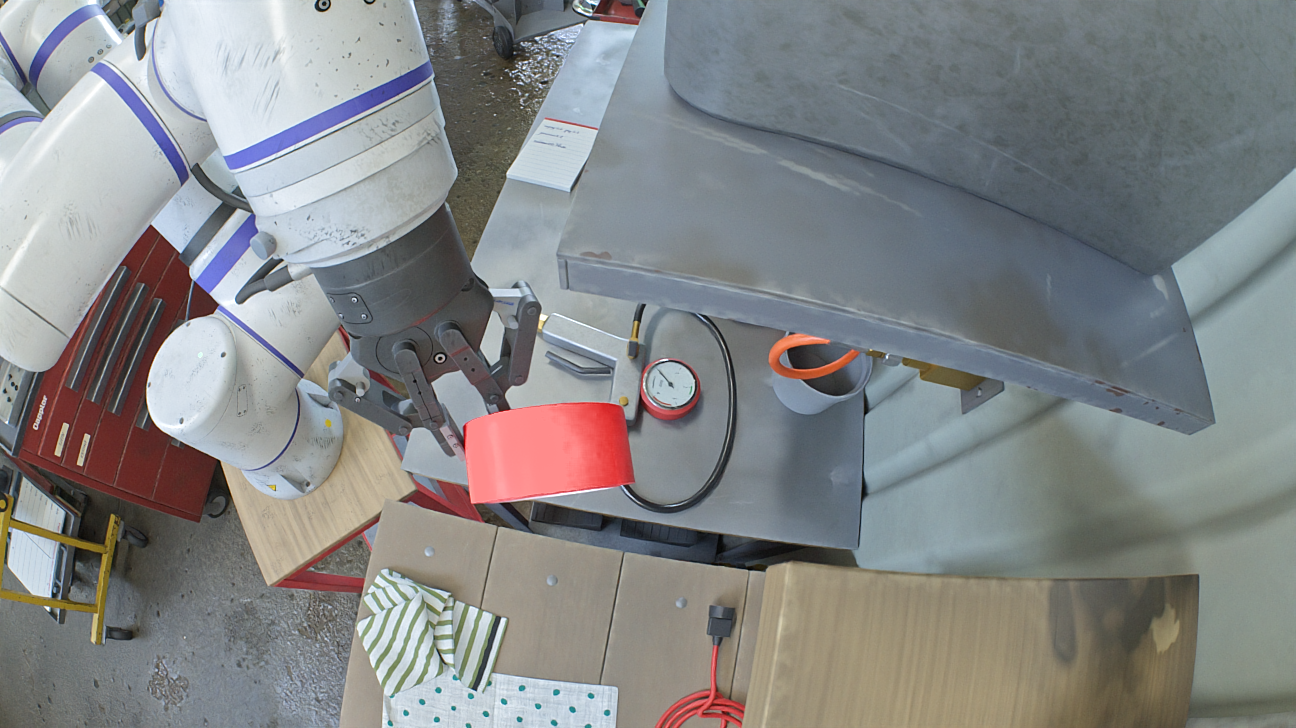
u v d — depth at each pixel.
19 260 0.107
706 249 0.151
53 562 0.837
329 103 0.143
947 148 0.154
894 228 0.162
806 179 0.167
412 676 0.459
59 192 0.117
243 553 1.259
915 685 0.124
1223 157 0.094
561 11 2.185
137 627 1.090
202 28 0.104
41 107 1.597
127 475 0.849
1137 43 0.081
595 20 0.996
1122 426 0.226
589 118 0.813
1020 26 0.099
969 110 0.136
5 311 0.105
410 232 0.205
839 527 0.580
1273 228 0.111
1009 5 0.095
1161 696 0.116
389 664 0.458
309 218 0.169
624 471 0.324
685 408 0.599
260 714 1.074
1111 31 0.084
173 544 1.229
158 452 0.963
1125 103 0.103
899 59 0.127
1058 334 0.152
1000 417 0.374
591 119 0.812
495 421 0.303
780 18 0.126
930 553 0.425
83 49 0.247
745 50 0.140
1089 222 0.159
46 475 1.129
